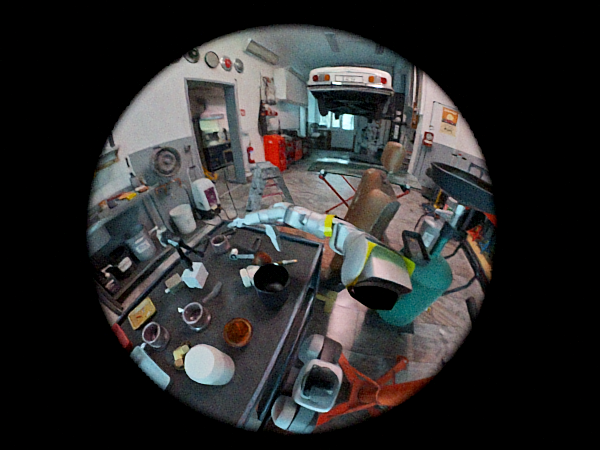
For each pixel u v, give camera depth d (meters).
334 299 0.988
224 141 4.991
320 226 0.377
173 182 1.882
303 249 0.570
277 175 1.922
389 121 5.914
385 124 6.049
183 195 2.098
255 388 0.231
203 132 4.028
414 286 0.658
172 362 0.247
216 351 0.229
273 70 3.055
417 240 0.770
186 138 1.859
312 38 2.783
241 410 0.190
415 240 0.774
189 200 2.225
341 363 0.739
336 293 1.024
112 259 1.091
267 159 3.967
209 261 0.526
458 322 0.860
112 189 1.102
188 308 0.338
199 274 0.425
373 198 0.597
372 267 0.154
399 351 0.832
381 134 6.441
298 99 4.182
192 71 1.438
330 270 0.943
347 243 0.272
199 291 0.423
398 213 2.385
